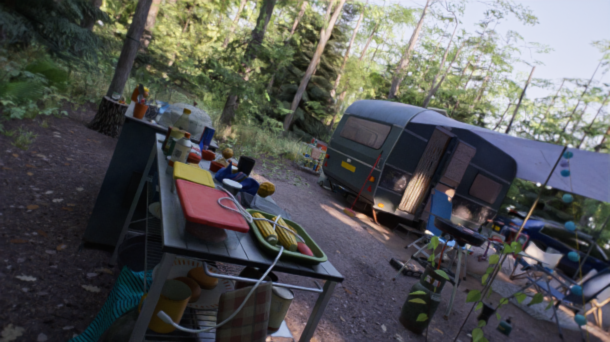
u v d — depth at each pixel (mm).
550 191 17862
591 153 4382
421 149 6120
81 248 1850
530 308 4836
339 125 7561
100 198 1839
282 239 884
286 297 915
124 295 1285
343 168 6969
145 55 12538
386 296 3042
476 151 6729
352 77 19869
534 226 11101
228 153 1809
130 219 1792
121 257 1531
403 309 2641
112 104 4474
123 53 4836
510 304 4664
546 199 17399
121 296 1279
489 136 5543
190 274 989
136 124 1803
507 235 7462
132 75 13118
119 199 1883
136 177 1871
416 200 6707
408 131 5867
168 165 1119
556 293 4629
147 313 693
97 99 5952
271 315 907
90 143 3825
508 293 5270
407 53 13565
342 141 7204
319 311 889
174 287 813
